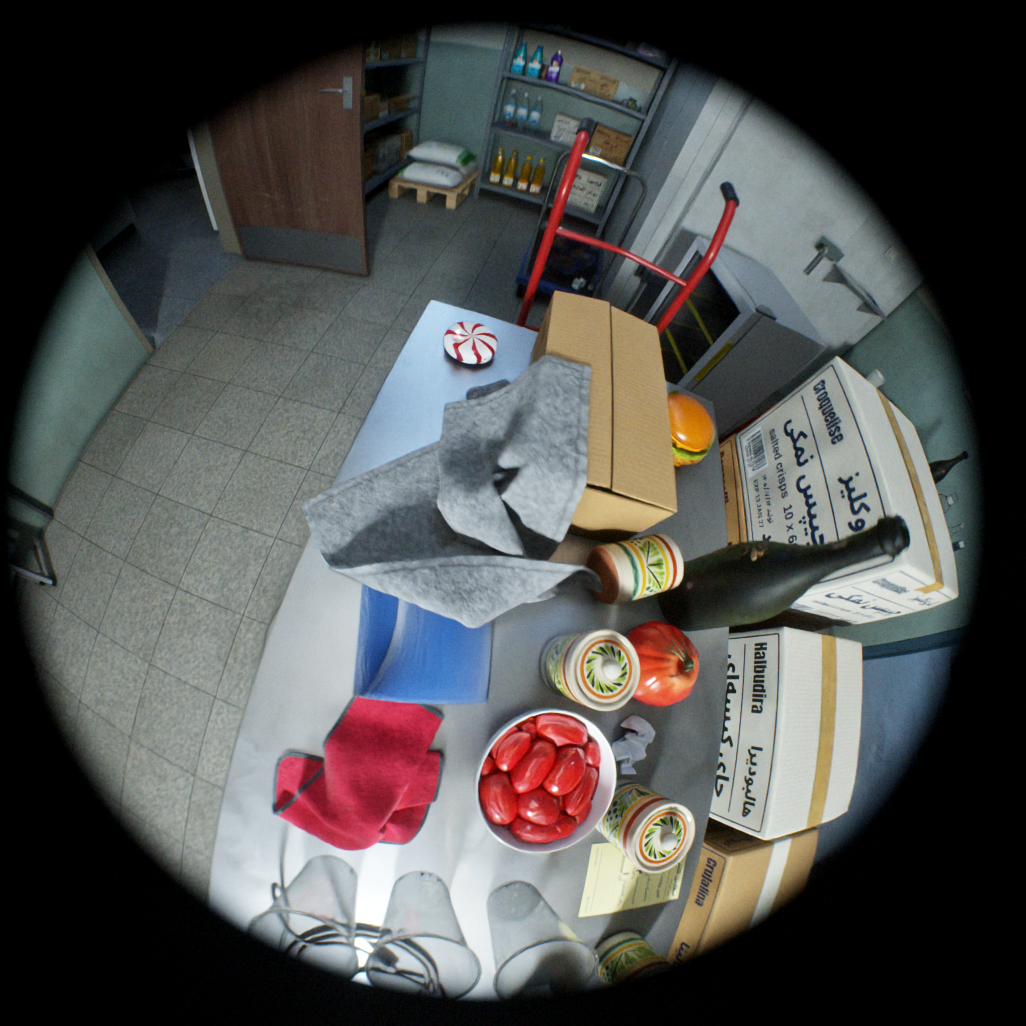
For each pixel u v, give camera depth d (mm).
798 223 1163
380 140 1966
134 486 1100
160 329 1399
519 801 279
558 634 404
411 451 459
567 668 305
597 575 392
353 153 1137
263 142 1045
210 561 1082
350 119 985
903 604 354
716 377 1169
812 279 1383
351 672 344
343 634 357
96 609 895
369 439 453
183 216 1839
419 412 485
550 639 400
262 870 236
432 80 1784
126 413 1196
